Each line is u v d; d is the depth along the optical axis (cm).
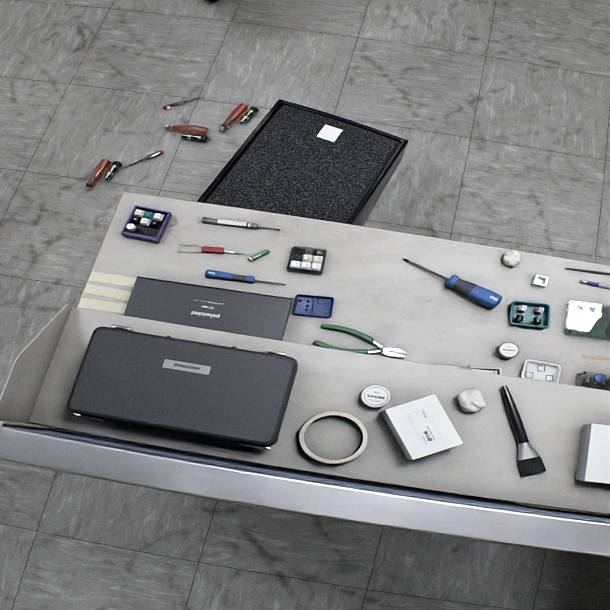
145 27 244.5
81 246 214.8
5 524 186.1
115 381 90.3
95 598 179.7
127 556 183.9
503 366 129.0
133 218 134.7
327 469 93.7
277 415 89.1
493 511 77.0
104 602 179.4
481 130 230.8
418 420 91.2
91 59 239.4
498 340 130.7
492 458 94.4
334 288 133.9
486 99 235.2
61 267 212.3
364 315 132.1
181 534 186.2
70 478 190.9
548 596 181.2
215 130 229.4
